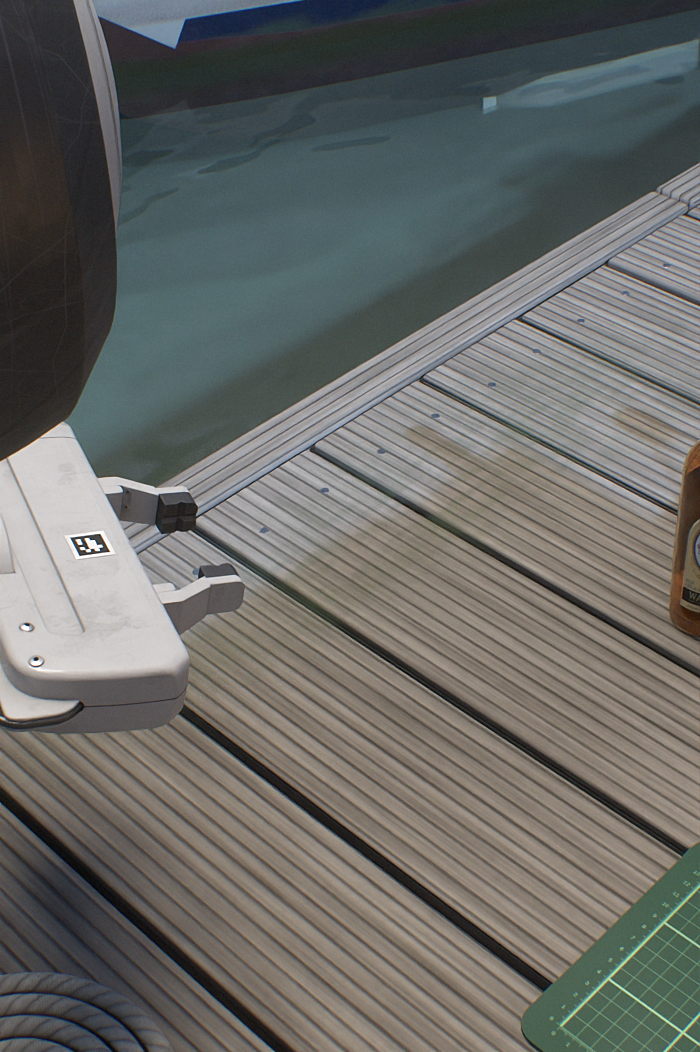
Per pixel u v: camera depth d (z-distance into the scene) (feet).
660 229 4.684
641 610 3.391
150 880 2.888
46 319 0.585
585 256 4.573
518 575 3.500
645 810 2.959
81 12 0.600
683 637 3.319
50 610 2.126
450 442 3.896
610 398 4.013
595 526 3.619
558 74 11.767
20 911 2.845
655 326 4.271
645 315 4.316
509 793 3.012
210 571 2.300
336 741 3.140
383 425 3.965
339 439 3.928
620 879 2.838
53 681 2.015
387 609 3.434
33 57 0.539
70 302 0.589
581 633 3.345
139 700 2.072
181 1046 2.610
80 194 0.571
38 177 0.550
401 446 3.893
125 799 3.045
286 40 9.845
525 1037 2.584
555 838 2.920
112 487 2.429
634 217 4.744
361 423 3.976
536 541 3.587
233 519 3.702
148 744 3.156
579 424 3.931
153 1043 2.571
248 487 3.794
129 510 2.464
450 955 2.728
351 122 11.419
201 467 3.863
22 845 2.967
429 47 10.470
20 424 0.630
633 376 4.085
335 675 3.285
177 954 2.797
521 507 3.685
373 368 4.165
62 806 3.037
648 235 4.662
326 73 10.366
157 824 2.992
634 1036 2.567
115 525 2.306
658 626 3.350
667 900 2.780
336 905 2.825
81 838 2.973
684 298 4.408
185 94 10.134
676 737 3.100
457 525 3.647
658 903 2.777
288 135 11.326
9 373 0.591
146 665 2.054
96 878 2.924
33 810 3.033
